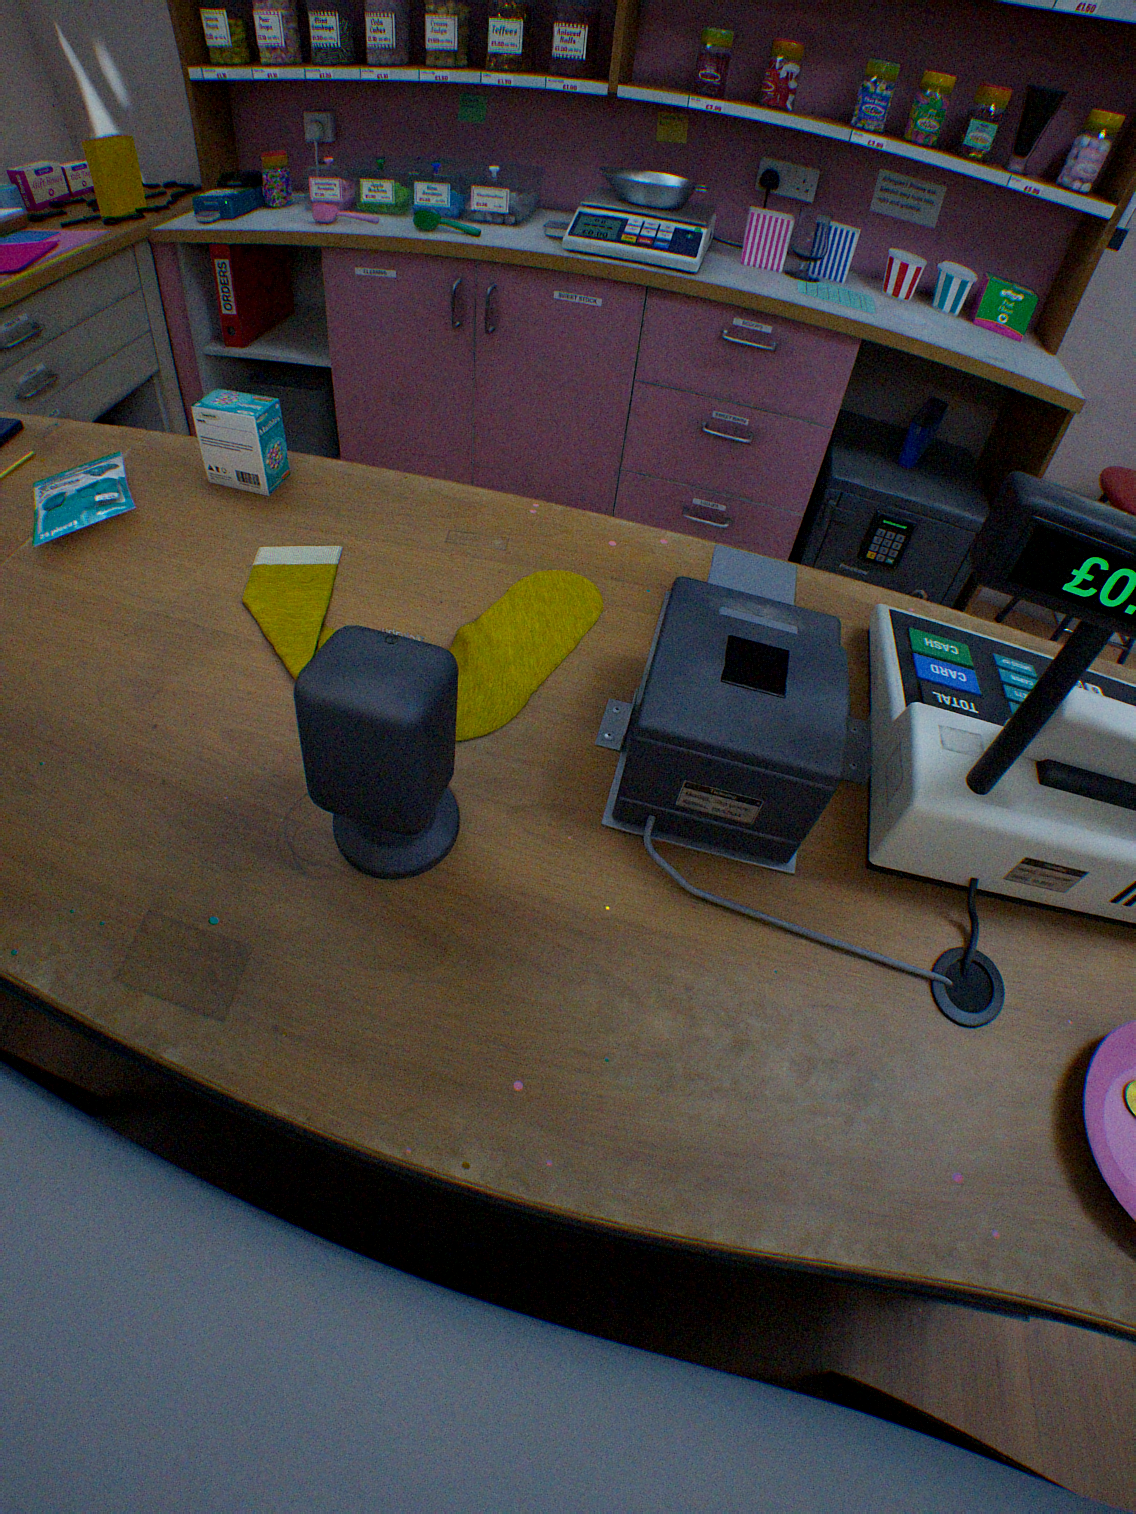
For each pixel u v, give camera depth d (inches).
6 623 24.60
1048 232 55.92
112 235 59.09
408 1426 5.77
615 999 18.19
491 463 76.27
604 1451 7.05
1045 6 41.31
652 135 60.74
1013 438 66.31
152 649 24.41
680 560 29.80
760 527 73.29
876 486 66.78
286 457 30.83
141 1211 10.31
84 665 23.64
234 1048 16.26
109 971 16.98
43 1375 4.08
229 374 81.63
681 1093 16.66
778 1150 15.76
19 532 28.19
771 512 71.66
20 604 25.32
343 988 17.69
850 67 51.39
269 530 29.08
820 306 55.87
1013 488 12.51
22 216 60.83
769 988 18.61
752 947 19.37
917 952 19.45
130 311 65.46
